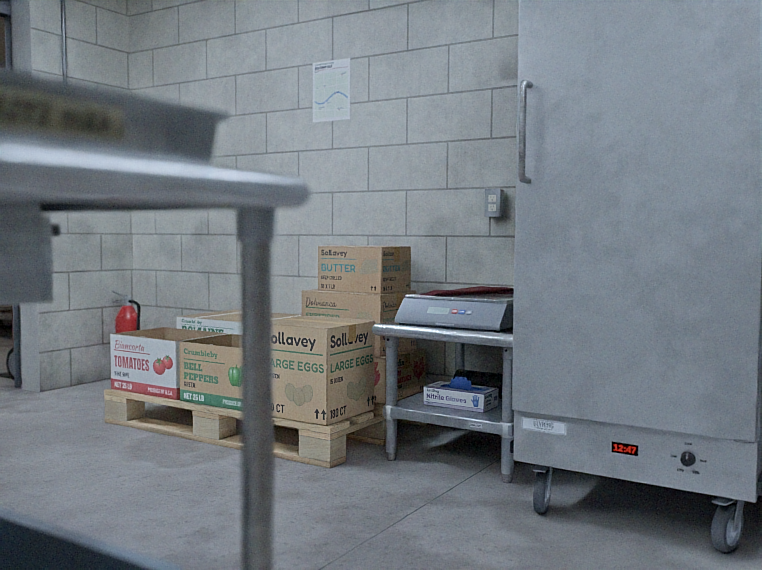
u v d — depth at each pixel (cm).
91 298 413.8
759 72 180.2
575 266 206.0
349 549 197.1
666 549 198.8
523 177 207.0
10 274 116.7
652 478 200.8
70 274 402.2
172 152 85.7
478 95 317.4
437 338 256.9
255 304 96.3
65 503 229.8
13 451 284.2
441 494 239.3
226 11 388.7
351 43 349.5
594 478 256.4
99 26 411.3
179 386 307.9
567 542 202.7
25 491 240.3
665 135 192.0
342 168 355.8
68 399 373.4
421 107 331.9
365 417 282.8
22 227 118.0
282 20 369.9
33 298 120.0
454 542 202.1
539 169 209.9
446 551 196.3
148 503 230.0
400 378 309.5
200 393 299.4
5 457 276.6
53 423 326.2
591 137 201.9
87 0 404.5
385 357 302.6
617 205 199.2
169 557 191.8
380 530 209.9
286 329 273.8
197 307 411.1
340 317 312.5
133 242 435.5
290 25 367.5
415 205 336.1
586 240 204.0
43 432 311.4
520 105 206.0
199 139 88.7
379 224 346.6
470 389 273.0
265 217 95.5
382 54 341.0
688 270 190.8
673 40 189.8
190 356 301.3
